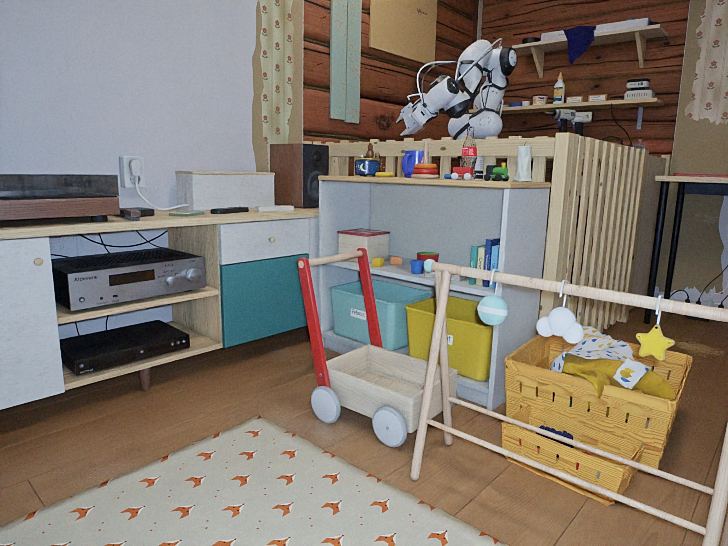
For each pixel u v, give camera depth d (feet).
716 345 7.105
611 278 7.161
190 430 4.479
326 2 8.059
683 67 8.681
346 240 6.255
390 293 6.815
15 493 3.512
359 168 6.162
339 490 3.681
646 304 2.845
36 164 5.255
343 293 6.291
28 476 3.716
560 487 3.772
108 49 5.614
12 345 4.110
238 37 6.820
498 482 3.826
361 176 6.168
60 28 5.223
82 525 3.210
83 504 3.411
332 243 6.521
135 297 4.964
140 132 6.029
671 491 3.729
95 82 5.566
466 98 6.621
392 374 5.252
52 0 5.126
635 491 3.729
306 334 7.217
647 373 4.228
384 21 9.057
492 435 4.526
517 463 4.063
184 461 3.981
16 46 4.956
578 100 9.631
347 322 6.344
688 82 8.661
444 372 4.077
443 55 10.625
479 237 5.881
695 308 2.685
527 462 3.250
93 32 5.469
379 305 5.903
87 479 3.714
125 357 5.008
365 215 6.921
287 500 3.546
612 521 3.394
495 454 4.215
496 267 4.930
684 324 8.122
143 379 5.192
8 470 3.777
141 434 4.382
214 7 6.491
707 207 8.717
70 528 3.180
